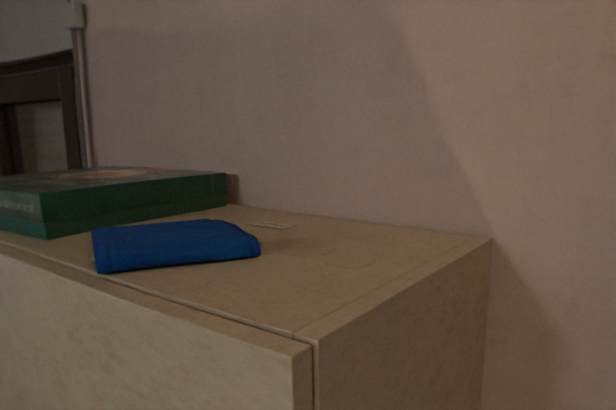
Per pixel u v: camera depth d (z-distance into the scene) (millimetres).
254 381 261
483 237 510
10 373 487
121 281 354
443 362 430
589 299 476
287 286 344
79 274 374
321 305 307
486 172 506
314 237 502
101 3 815
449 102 513
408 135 547
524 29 457
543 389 521
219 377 278
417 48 520
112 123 863
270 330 276
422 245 471
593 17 421
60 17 891
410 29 520
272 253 435
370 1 538
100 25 829
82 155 904
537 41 453
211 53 690
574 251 475
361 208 603
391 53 538
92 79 874
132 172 678
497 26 470
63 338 389
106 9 810
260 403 262
